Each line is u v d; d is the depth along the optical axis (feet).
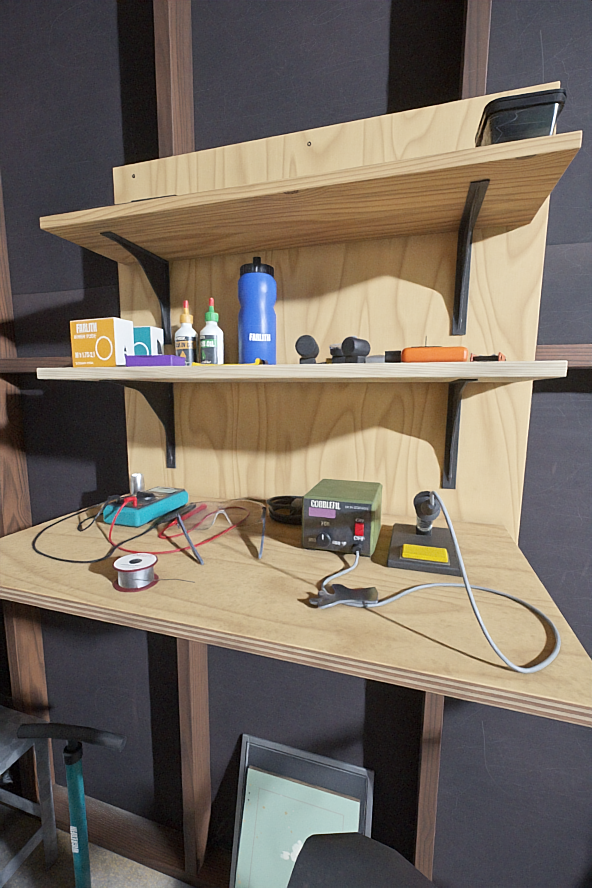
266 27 2.785
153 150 3.160
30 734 2.959
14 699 4.116
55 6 3.248
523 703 1.072
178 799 4.010
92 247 2.583
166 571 1.767
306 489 2.779
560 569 2.685
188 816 3.607
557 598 2.715
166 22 2.698
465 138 2.218
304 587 1.632
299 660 1.261
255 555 1.946
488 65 2.432
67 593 1.570
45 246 3.595
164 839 3.985
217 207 2.008
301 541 2.015
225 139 2.976
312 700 3.394
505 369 1.587
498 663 1.181
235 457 2.911
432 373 1.670
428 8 2.485
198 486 3.038
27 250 3.661
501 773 2.991
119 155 3.254
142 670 3.924
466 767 3.066
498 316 2.286
